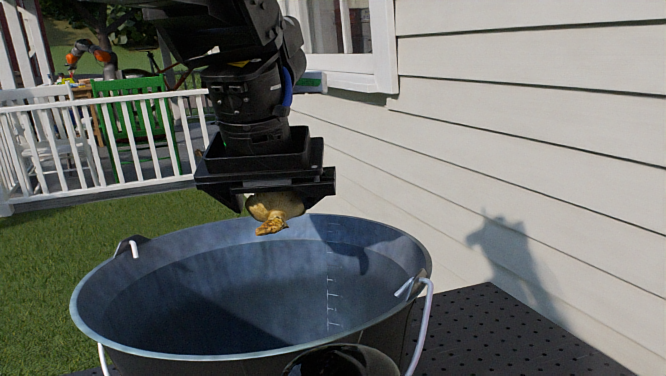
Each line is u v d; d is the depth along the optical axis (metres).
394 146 1.364
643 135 0.668
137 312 0.575
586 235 0.798
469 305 0.832
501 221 0.985
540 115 0.837
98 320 0.492
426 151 1.195
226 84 0.413
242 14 0.384
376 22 1.251
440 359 0.699
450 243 1.196
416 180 1.272
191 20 0.369
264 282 0.680
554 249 0.879
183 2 0.325
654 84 0.635
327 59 1.965
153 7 0.343
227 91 0.415
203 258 0.651
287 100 0.441
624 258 0.737
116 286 0.555
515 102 0.888
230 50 0.420
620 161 0.717
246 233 0.672
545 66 0.802
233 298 0.671
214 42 0.414
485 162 0.996
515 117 0.892
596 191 0.760
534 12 0.798
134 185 4.085
